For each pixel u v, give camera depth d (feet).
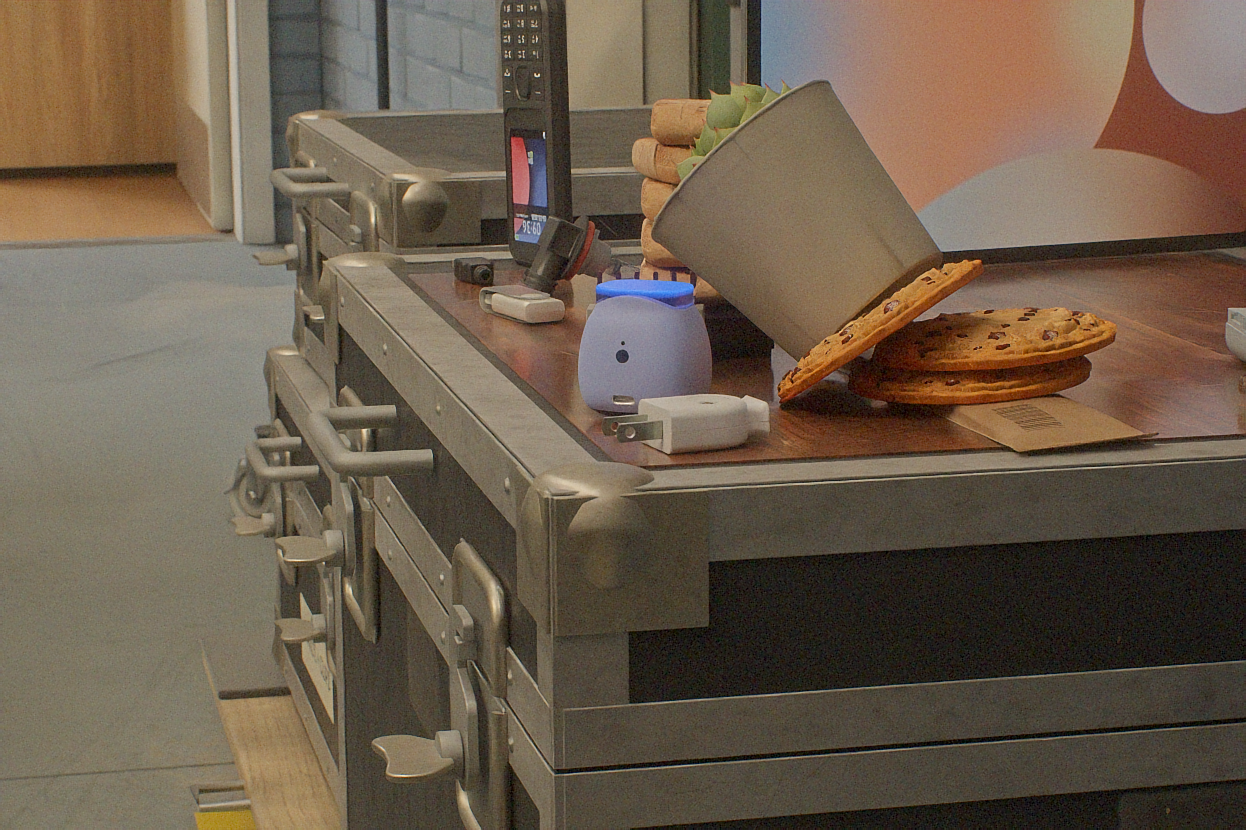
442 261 4.853
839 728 3.174
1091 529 3.196
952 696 3.196
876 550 3.147
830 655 3.163
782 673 3.155
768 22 4.497
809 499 3.120
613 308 3.427
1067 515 3.187
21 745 8.518
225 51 20.059
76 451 12.775
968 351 3.426
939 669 3.193
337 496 4.612
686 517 3.090
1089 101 4.734
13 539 11.120
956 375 3.450
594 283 4.573
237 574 10.541
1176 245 4.841
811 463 3.198
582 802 3.126
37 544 11.034
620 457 3.241
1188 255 4.830
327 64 19.266
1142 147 4.785
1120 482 3.194
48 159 23.831
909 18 4.586
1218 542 3.237
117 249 19.455
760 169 3.593
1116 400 3.553
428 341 4.033
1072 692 3.226
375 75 17.037
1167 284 4.507
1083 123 4.736
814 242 3.588
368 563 4.438
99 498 11.825
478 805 3.567
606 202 5.725
